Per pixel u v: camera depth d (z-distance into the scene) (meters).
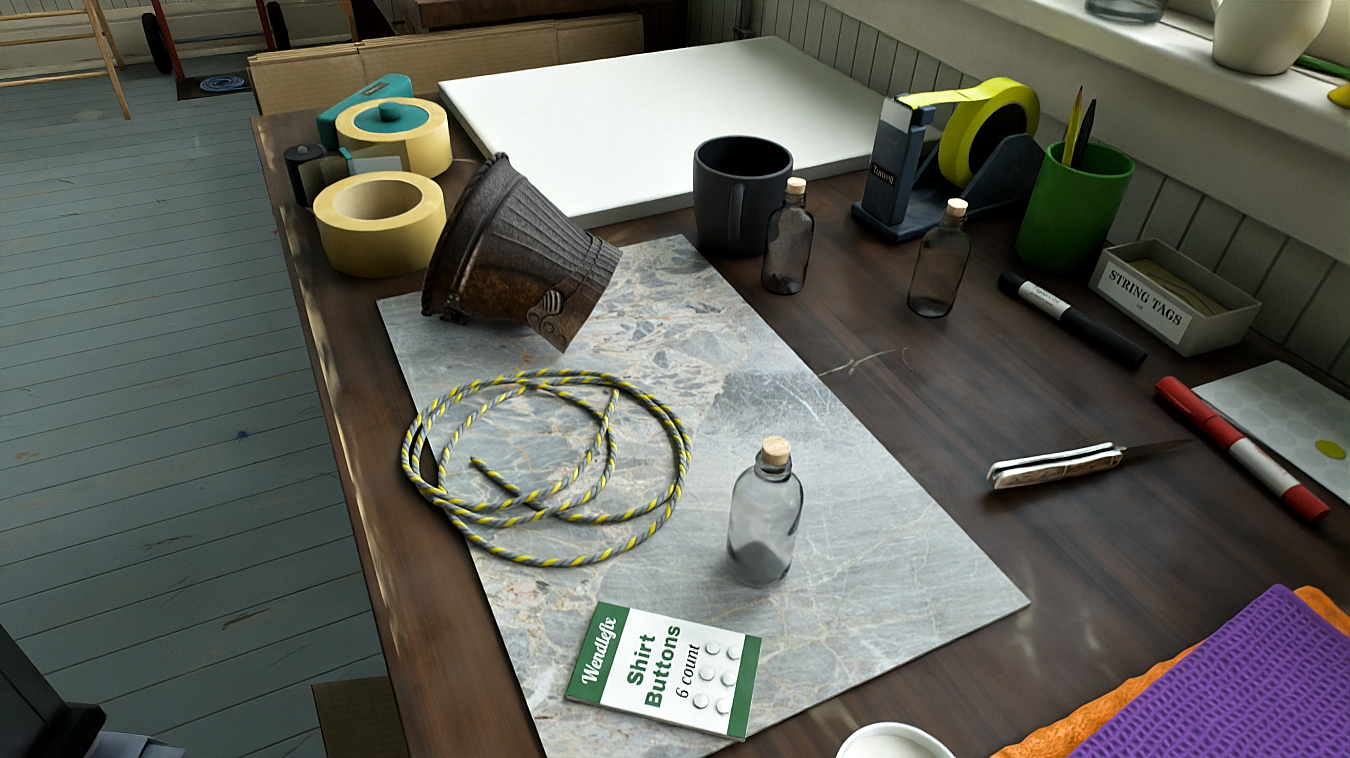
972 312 0.727
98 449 1.586
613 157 0.898
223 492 1.514
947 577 0.505
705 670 0.446
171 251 2.124
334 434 0.587
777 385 0.639
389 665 0.453
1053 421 0.621
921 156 0.966
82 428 1.628
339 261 0.737
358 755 0.770
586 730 0.425
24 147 2.544
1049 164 0.740
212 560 1.399
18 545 1.410
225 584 1.363
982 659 0.467
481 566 0.501
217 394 1.715
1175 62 0.717
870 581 0.501
